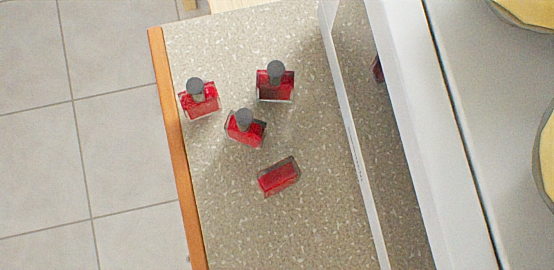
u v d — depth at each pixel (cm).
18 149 159.7
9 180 157.9
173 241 155.4
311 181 68.4
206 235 66.9
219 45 71.5
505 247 40.4
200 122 69.6
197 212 67.6
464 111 42.3
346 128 67.4
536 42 43.4
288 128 69.6
